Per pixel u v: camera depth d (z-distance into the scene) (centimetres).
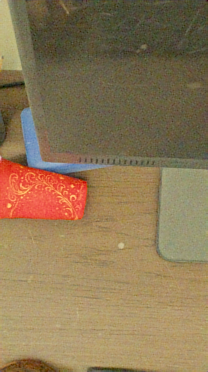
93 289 64.6
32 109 44.6
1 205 61.0
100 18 32.0
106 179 69.0
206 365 62.4
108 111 44.1
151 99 41.8
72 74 38.5
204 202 67.2
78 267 65.4
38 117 45.9
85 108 43.7
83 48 35.2
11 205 61.3
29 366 60.1
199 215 66.6
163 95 41.1
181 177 68.1
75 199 62.7
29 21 32.5
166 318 63.9
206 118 44.8
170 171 68.3
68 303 64.0
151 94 41.0
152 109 43.5
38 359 61.9
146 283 65.1
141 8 30.9
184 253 65.0
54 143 51.2
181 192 67.5
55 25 32.8
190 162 55.2
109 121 46.0
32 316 63.3
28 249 65.8
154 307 64.3
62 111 44.4
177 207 66.8
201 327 63.8
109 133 48.5
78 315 63.6
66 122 46.5
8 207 61.4
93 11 31.3
